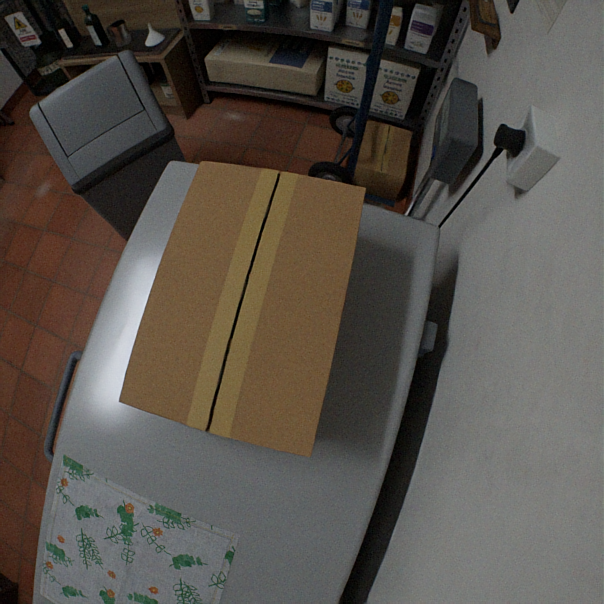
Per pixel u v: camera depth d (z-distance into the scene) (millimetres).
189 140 1630
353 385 477
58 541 400
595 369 210
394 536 492
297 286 376
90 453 446
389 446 455
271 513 429
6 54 1376
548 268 318
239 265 382
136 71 745
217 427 336
